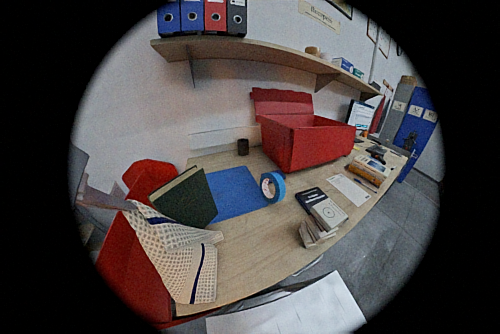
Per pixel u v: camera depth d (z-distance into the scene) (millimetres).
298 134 429
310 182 544
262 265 261
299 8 427
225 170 621
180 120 608
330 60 555
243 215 395
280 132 495
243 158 741
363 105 932
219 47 364
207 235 252
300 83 763
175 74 466
